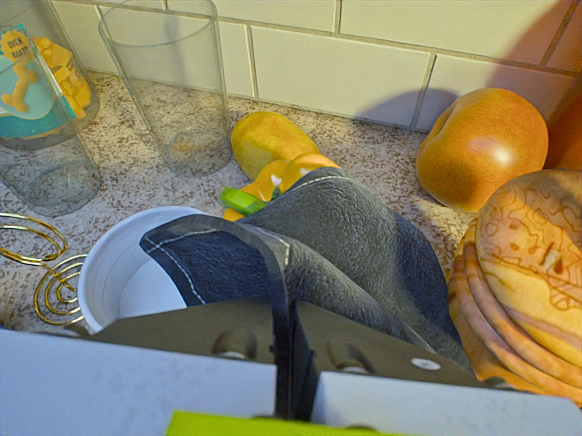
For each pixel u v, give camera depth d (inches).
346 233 6.48
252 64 13.56
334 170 6.98
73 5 13.83
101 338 2.46
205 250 6.27
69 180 12.57
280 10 11.61
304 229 6.39
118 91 15.46
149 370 2.09
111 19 13.82
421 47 11.20
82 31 14.69
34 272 10.51
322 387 2.22
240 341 3.08
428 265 7.03
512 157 8.92
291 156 10.49
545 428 2.13
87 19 14.15
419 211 11.51
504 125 8.88
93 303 8.30
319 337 3.28
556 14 9.35
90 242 11.08
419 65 11.59
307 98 13.91
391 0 10.38
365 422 1.99
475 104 9.33
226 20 12.50
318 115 14.26
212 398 1.98
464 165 9.23
